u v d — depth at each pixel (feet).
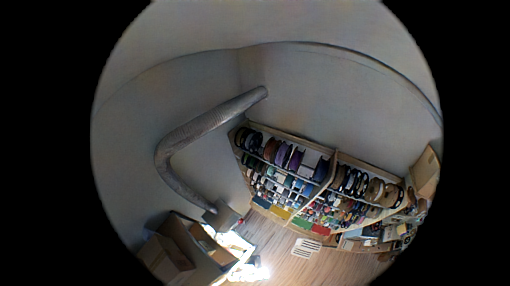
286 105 2.303
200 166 2.328
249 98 1.865
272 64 1.877
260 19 0.528
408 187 0.795
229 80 2.266
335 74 1.364
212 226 2.413
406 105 0.642
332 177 1.607
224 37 0.909
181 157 1.798
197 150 2.145
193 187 2.231
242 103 1.733
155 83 0.912
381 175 1.541
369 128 1.440
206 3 0.166
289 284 2.015
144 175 1.016
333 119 1.856
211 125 1.357
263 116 2.881
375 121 1.292
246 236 5.190
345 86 1.375
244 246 3.267
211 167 2.679
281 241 4.874
